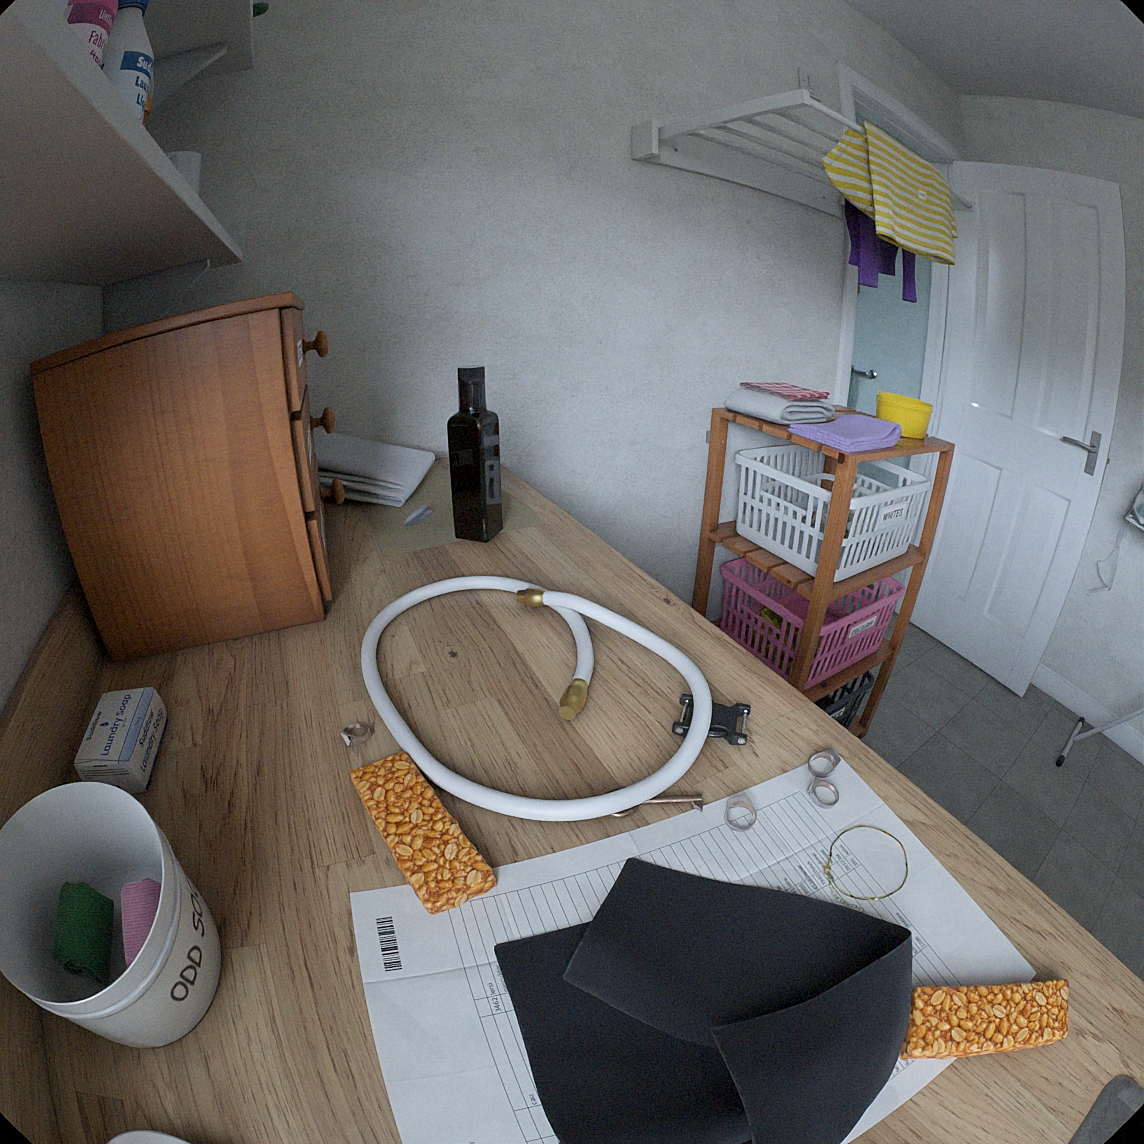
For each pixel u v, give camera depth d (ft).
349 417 2.921
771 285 3.834
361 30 1.819
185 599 1.418
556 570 1.984
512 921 0.813
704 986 0.668
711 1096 0.465
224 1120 0.350
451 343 3.012
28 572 1.018
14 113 0.165
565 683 1.425
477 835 0.988
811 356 4.337
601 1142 0.390
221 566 1.439
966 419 5.427
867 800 1.012
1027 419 4.599
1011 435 4.865
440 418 3.181
